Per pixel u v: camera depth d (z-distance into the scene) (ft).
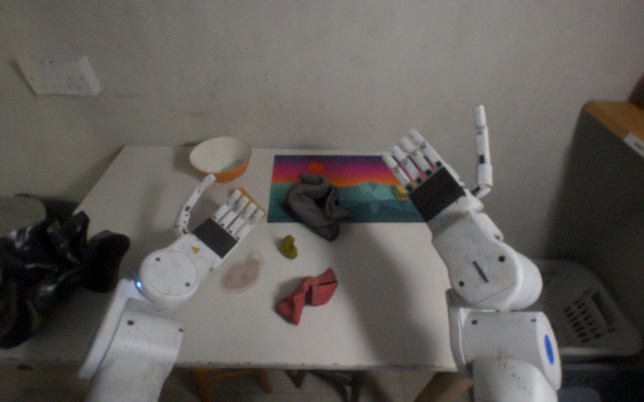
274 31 2.354
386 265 2.081
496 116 2.826
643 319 3.564
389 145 3.050
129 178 2.640
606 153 3.096
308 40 2.395
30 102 2.766
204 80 2.617
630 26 2.312
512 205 3.604
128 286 1.353
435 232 1.397
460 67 2.528
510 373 1.082
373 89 2.660
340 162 2.856
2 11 2.275
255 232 2.255
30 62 2.408
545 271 4.211
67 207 3.682
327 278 1.960
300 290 1.759
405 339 1.737
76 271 1.840
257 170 2.756
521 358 1.088
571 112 2.794
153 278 1.366
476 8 2.239
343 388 3.734
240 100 2.738
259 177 2.690
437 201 1.550
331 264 2.076
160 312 1.433
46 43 2.424
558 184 3.379
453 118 2.843
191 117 2.856
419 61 2.497
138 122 2.895
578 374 3.239
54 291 1.763
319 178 2.362
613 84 2.615
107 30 2.357
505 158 3.147
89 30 2.358
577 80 2.594
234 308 1.841
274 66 2.533
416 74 2.569
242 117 2.852
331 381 3.784
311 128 2.926
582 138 2.979
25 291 1.706
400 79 2.599
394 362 1.650
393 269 2.060
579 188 3.417
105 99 2.741
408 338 1.741
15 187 3.468
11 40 2.411
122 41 2.410
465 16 2.275
